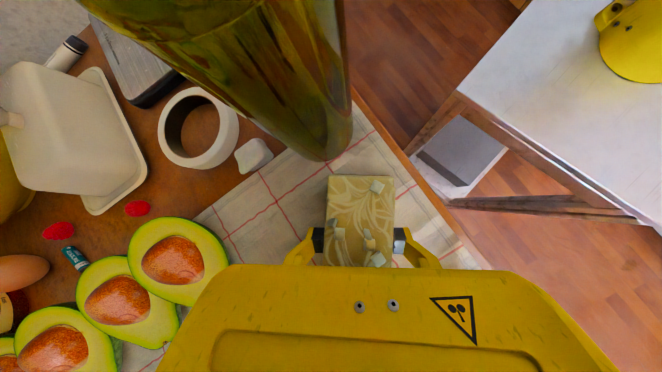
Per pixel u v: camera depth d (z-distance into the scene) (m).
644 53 0.262
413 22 1.099
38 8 0.239
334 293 0.099
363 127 0.184
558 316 0.079
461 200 0.794
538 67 0.309
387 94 1.096
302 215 0.188
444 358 0.074
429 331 0.080
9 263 0.206
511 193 0.959
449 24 1.065
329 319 0.088
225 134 0.188
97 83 0.235
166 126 0.203
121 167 0.204
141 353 0.207
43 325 0.176
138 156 0.210
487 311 0.085
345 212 0.145
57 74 0.197
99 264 0.168
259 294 0.102
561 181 0.332
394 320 0.085
